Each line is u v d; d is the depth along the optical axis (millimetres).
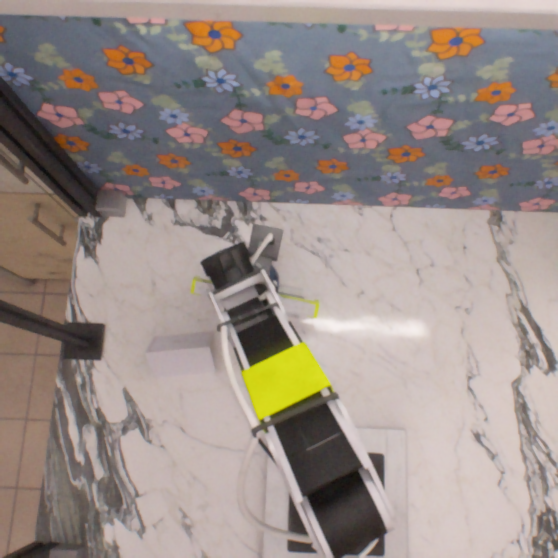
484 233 935
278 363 520
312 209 949
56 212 1160
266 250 733
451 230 937
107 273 925
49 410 1763
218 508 834
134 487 842
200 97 643
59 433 863
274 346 551
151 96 645
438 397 870
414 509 830
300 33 528
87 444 858
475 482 839
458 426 859
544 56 546
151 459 852
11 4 315
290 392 479
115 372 885
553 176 807
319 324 900
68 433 863
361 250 930
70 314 909
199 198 948
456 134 701
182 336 886
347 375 880
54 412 871
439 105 638
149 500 838
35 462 1725
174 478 845
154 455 853
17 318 653
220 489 840
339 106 649
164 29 530
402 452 834
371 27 516
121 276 924
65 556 787
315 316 782
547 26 314
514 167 784
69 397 876
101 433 862
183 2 308
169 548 821
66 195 860
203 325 902
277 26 520
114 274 925
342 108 653
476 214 944
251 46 550
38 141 710
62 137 753
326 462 404
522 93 608
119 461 852
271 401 478
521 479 839
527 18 308
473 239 933
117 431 863
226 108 664
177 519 831
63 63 590
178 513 833
